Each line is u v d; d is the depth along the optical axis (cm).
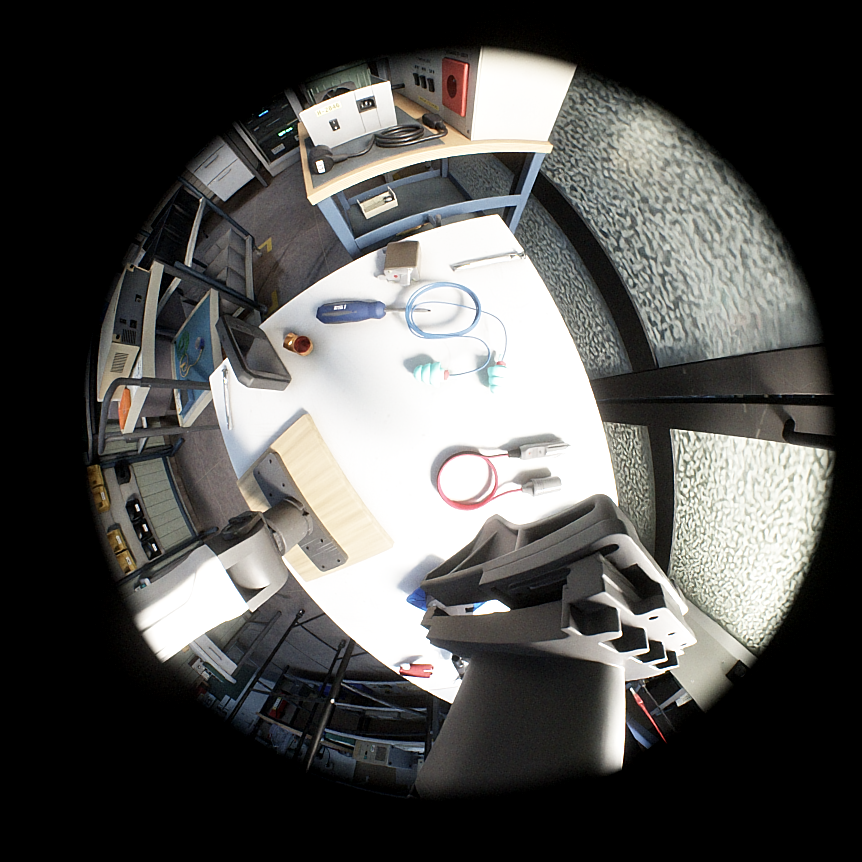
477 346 24.5
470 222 22.7
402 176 81.2
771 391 8.9
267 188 70.6
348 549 24.6
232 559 9.3
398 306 23.6
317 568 24.7
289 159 61.7
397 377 24.4
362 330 23.7
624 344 36.4
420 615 27.8
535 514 26.8
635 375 36.9
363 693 32.9
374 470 25.3
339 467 24.7
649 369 32.4
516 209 31.1
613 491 27.2
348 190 80.1
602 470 26.8
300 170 71.6
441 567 9.9
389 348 24.1
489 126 11.5
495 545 10.2
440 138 13.6
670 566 36.2
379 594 27.1
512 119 10.2
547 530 6.1
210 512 94.9
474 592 6.9
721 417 18.7
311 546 23.3
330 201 16.8
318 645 110.3
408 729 73.6
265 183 65.5
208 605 5.6
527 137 13.4
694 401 24.1
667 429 32.4
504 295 24.0
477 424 25.3
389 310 22.0
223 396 23.0
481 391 25.0
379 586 26.9
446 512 26.1
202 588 5.8
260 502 23.4
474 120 10.3
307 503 23.5
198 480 92.1
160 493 64.9
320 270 86.6
